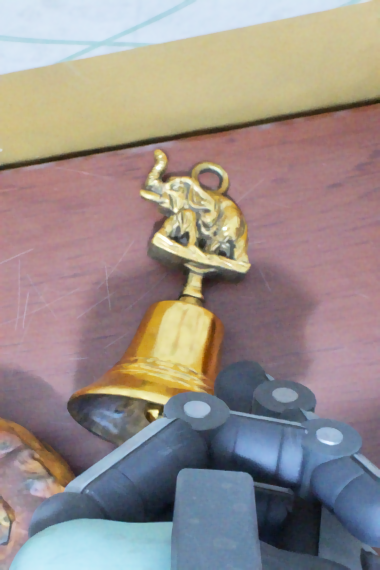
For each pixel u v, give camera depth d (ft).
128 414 1.205
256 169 1.238
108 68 1.109
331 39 1.103
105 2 0.950
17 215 1.293
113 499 0.613
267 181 1.234
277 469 0.675
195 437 0.675
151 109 1.247
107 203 1.271
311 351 1.209
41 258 1.283
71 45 1.034
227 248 1.198
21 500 0.997
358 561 0.660
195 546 0.452
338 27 1.074
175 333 1.090
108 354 1.257
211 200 1.194
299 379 1.209
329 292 1.210
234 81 1.188
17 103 1.178
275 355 1.217
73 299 1.271
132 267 1.259
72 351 1.266
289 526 0.695
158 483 0.641
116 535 0.556
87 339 1.263
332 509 0.651
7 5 0.934
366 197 1.210
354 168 1.215
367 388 1.193
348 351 1.201
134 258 1.259
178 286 1.246
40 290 1.280
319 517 0.686
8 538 0.966
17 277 1.287
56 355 1.269
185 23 1.014
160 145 1.266
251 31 1.058
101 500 0.610
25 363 1.276
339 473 0.644
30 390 1.273
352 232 1.210
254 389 0.860
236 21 1.023
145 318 1.136
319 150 1.225
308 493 0.682
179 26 1.019
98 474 0.630
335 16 1.047
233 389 0.877
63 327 1.270
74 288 1.271
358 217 1.210
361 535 0.624
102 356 1.258
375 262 1.203
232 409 0.880
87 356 1.262
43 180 1.290
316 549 0.656
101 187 1.274
